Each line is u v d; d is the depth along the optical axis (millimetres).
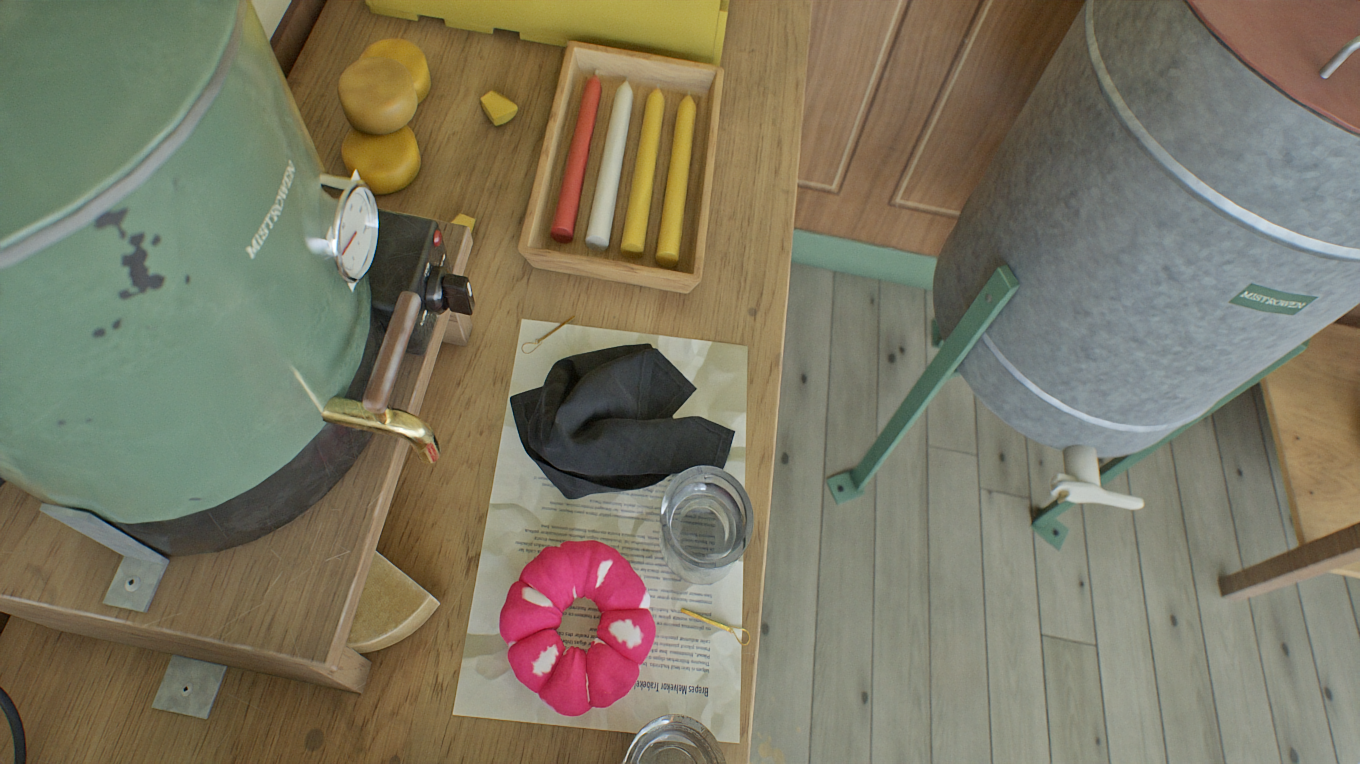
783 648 1315
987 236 957
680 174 695
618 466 566
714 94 740
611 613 515
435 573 548
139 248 253
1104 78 731
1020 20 1136
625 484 586
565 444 545
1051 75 843
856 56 1233
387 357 380
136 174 237
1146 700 1329
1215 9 619
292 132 323
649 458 577
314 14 790
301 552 419
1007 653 1344
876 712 1282
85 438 296
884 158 1398
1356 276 689
